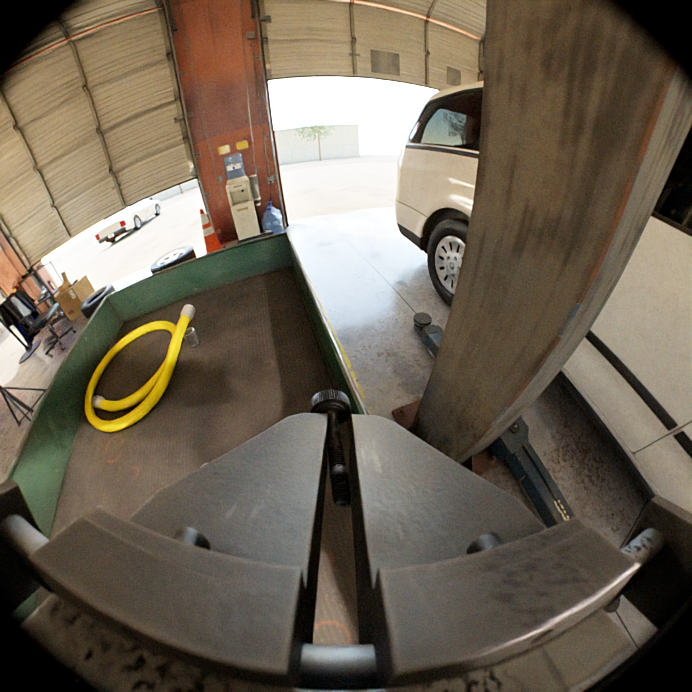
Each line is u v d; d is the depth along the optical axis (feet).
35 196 4.072
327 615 0.350
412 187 5.346
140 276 9.470
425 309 5.738
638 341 1.490
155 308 1.435
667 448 1.079
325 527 0.543
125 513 0.486
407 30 5.037
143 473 0.614
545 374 1.424
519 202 0.995
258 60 5.141
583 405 2.499
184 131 6.139
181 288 1.435
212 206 9.202
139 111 4.593
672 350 1.068
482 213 1.304
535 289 1.106
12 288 5.250
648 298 1.284
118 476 0.583
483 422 1.879
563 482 2.431
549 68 0.402
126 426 0.729
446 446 2.657
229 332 1.165
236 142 7.584
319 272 7.338
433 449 0.205
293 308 1.270
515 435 2.792
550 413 3.377
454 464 0.176
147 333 1.224
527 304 1.197
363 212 12.396
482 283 1.543
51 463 0.475
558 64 0.359
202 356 1.050
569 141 0.544
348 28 4.753
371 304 5.977
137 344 1.154
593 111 0.371
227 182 8.003
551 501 2.023
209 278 1.479
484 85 0.745
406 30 5.030
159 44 3.084
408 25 4.835
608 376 2.001
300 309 1.260
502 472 2.842
